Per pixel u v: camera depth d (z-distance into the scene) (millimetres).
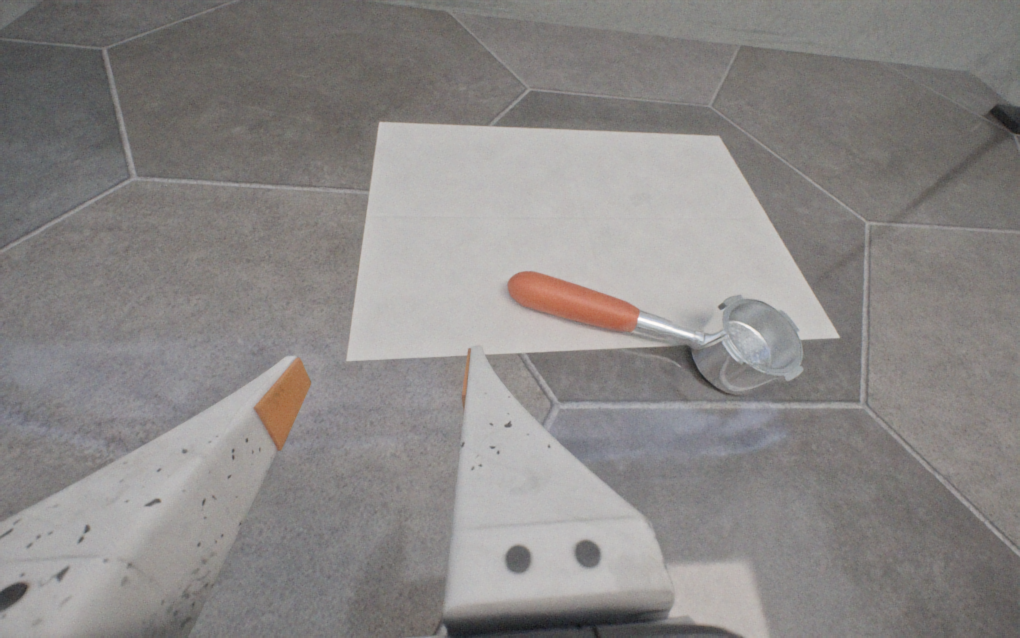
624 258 374
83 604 65
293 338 294
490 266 351
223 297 305
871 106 600
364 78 485
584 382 302
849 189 477
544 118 484
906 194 485
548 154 446
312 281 322
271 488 240
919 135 568
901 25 817
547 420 282
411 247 352
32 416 246
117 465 89
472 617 65
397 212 373
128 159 370
